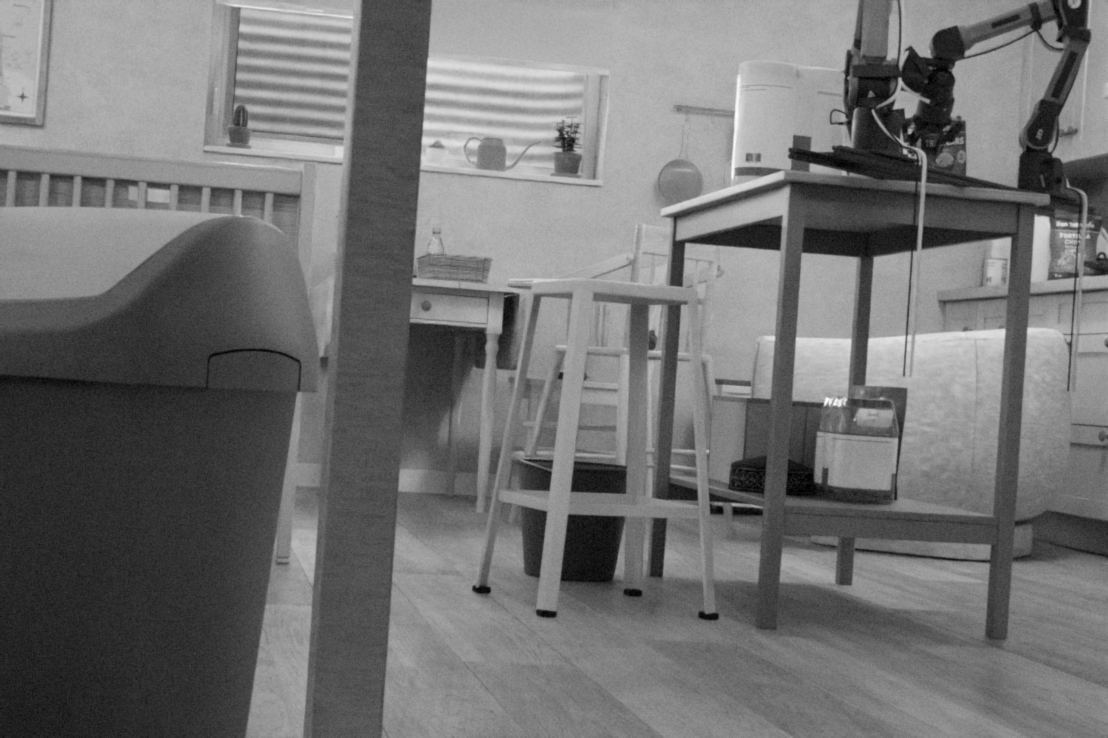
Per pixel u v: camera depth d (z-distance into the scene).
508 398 6.970
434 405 6.916
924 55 7.282
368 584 1.074
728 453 4.226
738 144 3.965
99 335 1.226
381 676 1.076
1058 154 6.993
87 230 1.340
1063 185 7.398
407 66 1.077
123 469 1.249
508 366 6.153
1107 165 6.931
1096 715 2.776
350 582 1.072
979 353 5.383
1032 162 3.855
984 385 5.371
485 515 5.980
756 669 3.011
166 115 6.722
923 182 3.362
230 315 1.305
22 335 1.237
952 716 2.681
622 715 2.507
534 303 3.810
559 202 7.004
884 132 3.394
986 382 5.374
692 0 7.099
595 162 7.188
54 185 4.052
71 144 6.658
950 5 7.302
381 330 1.074
